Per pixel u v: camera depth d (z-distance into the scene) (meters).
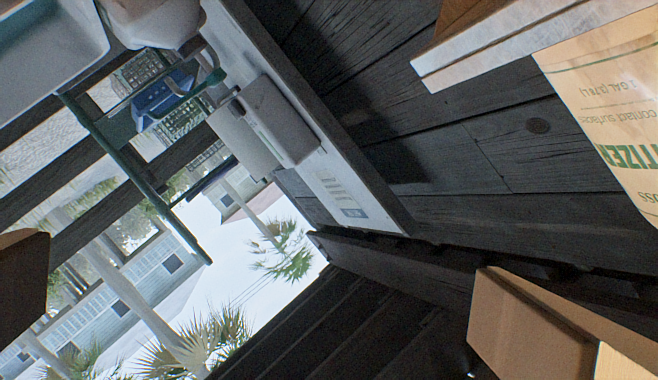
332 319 2.617
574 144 0.825
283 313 3.133
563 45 0.315
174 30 0.830
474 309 0.092
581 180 0.872
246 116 1.305
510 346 0.078
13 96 0.955
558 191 0.944
